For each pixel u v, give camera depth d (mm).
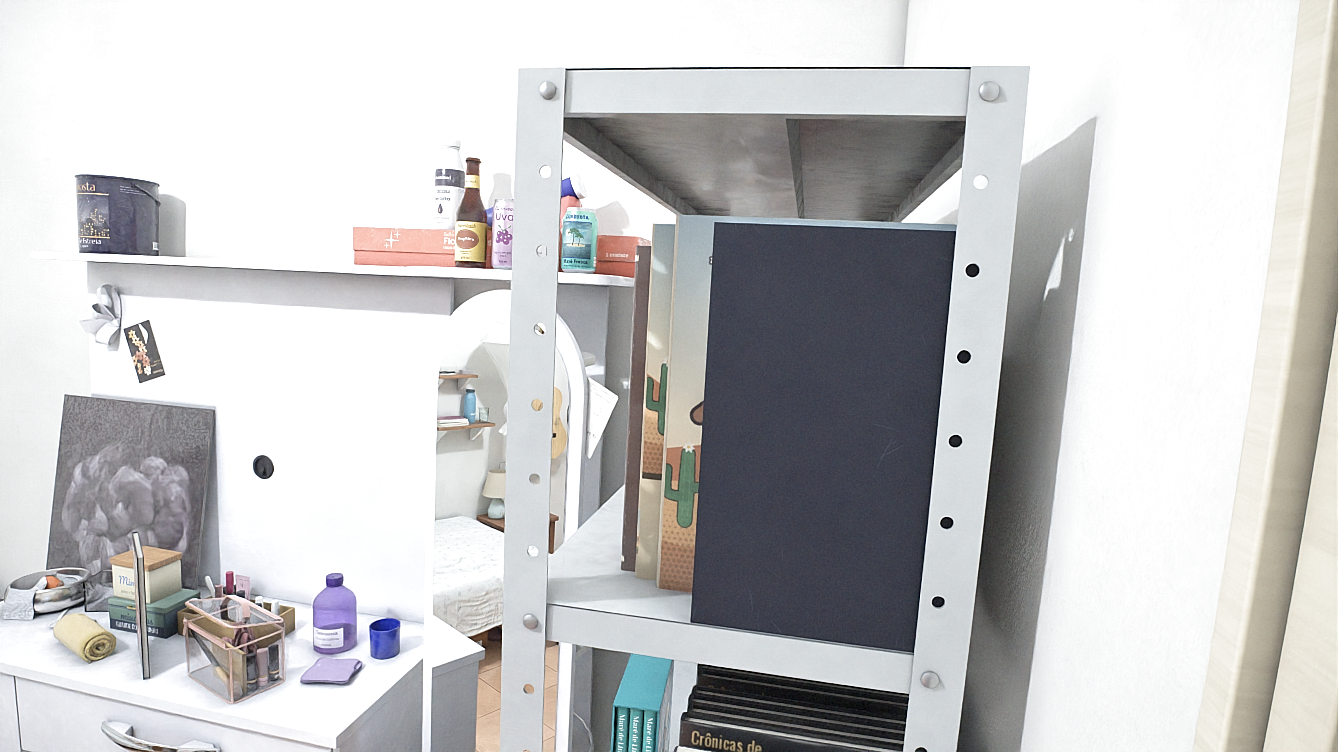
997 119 385
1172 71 306
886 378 413
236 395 1729
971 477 407
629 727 664
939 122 502
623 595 488
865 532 425
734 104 414
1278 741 216
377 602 1709
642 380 514
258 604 1563
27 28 1810
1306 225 210
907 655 427
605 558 555
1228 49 263
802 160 662
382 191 1653
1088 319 384
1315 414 214
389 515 1678
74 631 1441
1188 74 292
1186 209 288
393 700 1431
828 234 412
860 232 408
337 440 1685
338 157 1667
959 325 400
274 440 1720
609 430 1603
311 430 1696
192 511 1730
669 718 762
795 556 435
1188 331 280
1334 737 195
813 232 413
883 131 538
